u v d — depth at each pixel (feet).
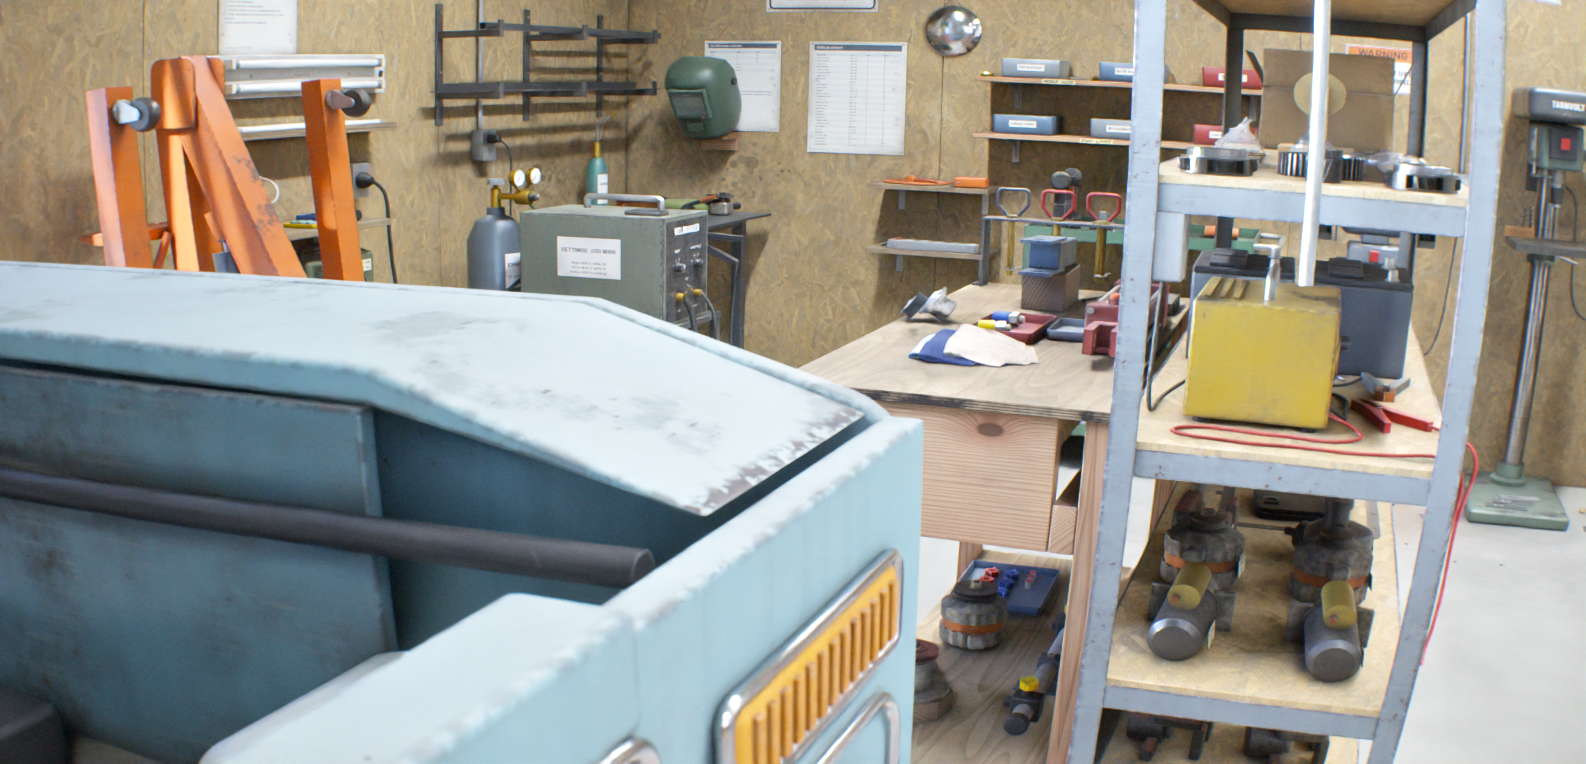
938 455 6.802
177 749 2.619
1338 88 8.195
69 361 2.464
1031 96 15.383
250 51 10.991
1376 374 7.200
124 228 8.331
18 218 9.025
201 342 2.366
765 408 2.530
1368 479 5.484
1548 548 12.080
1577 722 8.366
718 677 1.827
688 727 1.752
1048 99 15.321
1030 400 6.552
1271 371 5.950
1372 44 13.800
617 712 1.511
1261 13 9.486
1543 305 13.200
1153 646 6.308
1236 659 6.325
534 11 14.973
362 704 1.273
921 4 15.559
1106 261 15.564
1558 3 12.831
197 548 2.421
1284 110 8.940
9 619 2.745
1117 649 6.473
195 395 2.321
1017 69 14.697
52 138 9.194
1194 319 6.024
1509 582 11.210
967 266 16.191
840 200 16.557
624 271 12.713
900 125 16.027
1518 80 13.268
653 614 1.642
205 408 2.319
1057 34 15.081
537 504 3.002
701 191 17.193
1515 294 13.886
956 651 8.873
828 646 2.134
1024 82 14.666
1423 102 9.301
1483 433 14.394
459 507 3.086
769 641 1.988
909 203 16.252
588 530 2.970
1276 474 5.630
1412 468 5.416
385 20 12.616
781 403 2.580
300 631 2.372
